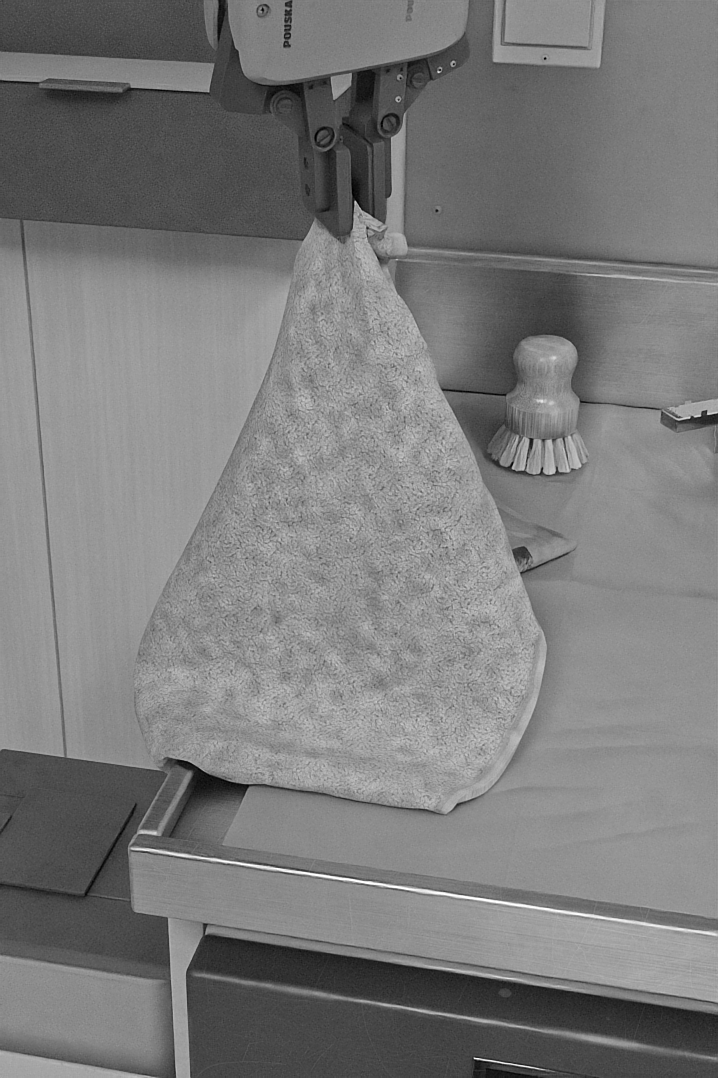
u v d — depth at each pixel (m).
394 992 0.740
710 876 0.720
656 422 1.182
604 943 0.684
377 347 0.713
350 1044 0.748
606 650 0.893
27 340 1.319
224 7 0.654
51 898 0.880
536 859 0.728
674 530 1.026
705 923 0.675
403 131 1.178
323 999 0.739
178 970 0.808
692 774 0.789
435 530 0.744
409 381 0.717
